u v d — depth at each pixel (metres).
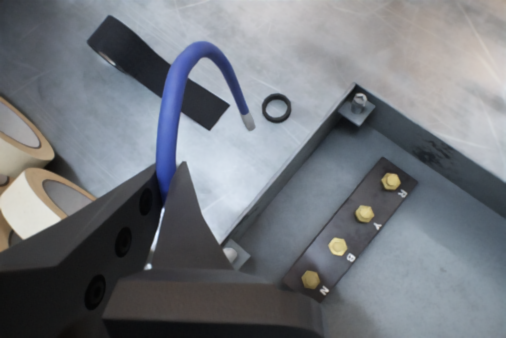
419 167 0.319
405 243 0.308
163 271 0.066
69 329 0.080
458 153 0.266
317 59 0.358
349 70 0.350
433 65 0.340
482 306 0.290
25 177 0.263
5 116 0.364
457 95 0.331
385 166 0.312
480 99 0.327
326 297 0.308
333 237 0.306
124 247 0.099
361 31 0.357
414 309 0.296
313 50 0.360
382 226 0.303
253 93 0.360
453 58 0.339
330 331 0.302
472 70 0.334
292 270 0.305
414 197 0.315
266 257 0.322
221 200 0.341
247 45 0.372
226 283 0.050
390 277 0.304
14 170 0.310
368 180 0.312
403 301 0.299
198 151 0.355
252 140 0.349
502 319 0.286
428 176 0.317
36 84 0.398
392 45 0.350
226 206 0.339
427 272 0.301
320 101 0.348
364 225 0.305
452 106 0.329
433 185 0.314
